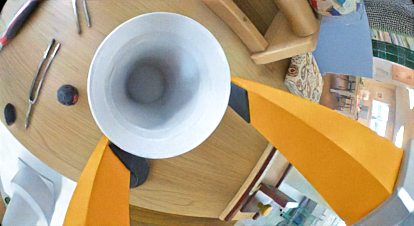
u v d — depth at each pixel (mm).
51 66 91
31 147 86
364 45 189
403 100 1233
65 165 122
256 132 274
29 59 64
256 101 68
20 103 67
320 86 340
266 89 66
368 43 172
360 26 158
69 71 108
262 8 214
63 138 118
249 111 79
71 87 104
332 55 317
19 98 65
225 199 283
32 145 87
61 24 82
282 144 59
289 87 291
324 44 308
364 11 115
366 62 221
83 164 137
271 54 192
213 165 241
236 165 269
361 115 2622
